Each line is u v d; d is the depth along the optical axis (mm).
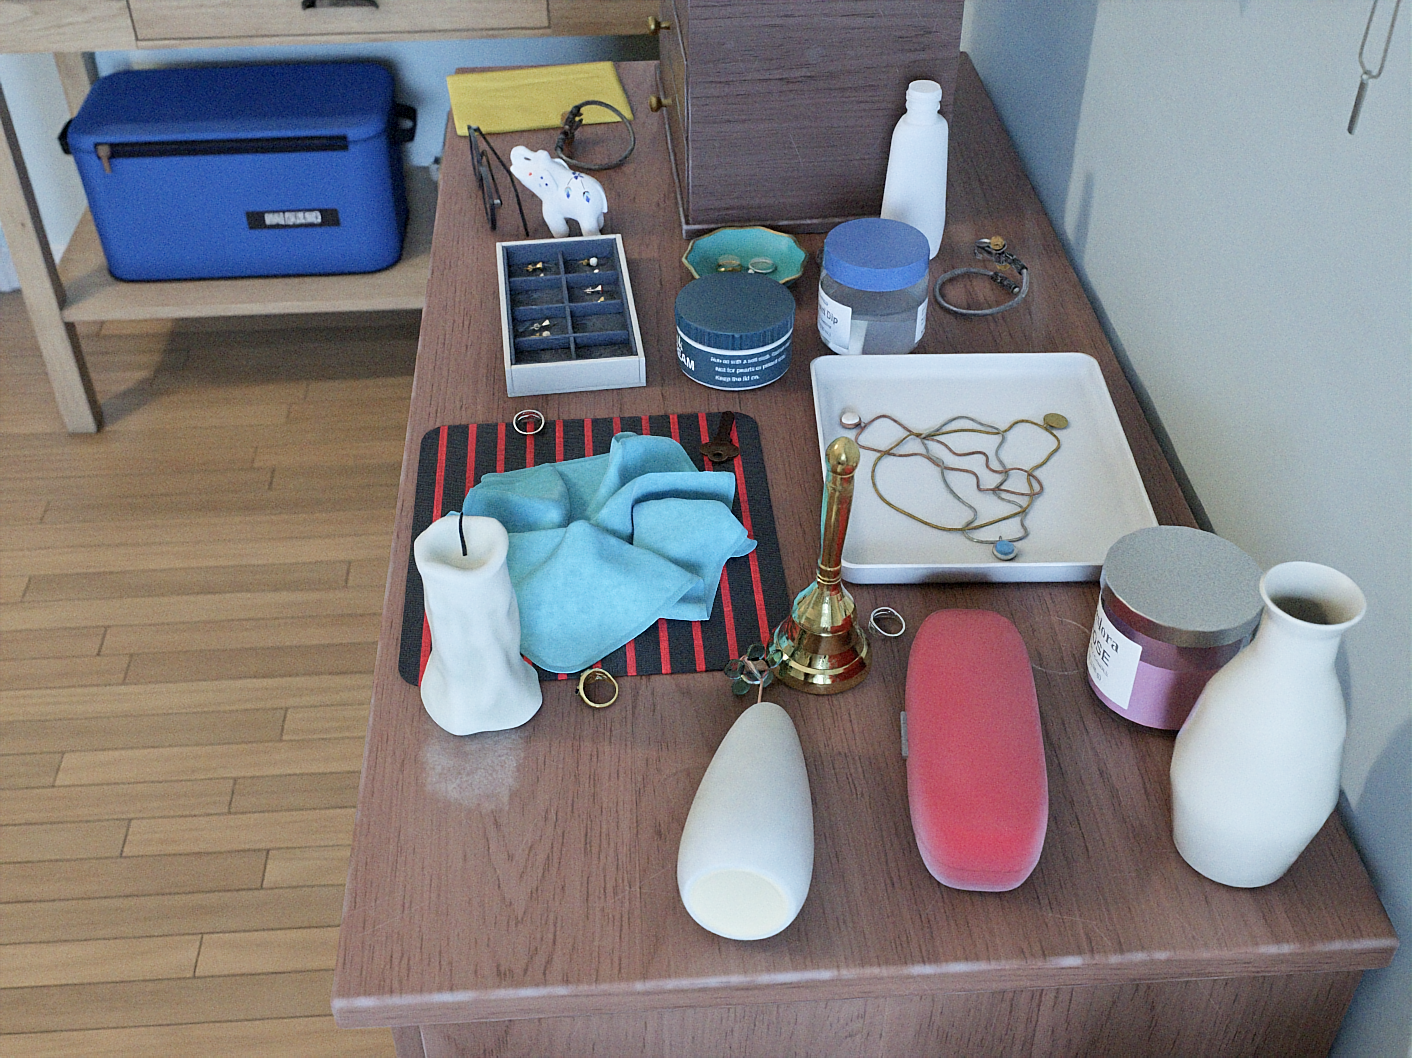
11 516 2313
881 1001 734
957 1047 763
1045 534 919
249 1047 1633
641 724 810
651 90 1407
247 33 2088
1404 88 696
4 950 1727
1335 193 767
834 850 746
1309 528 813
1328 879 731
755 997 700
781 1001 703
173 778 1918
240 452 2430
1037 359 1043
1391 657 732
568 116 1287
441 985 690
